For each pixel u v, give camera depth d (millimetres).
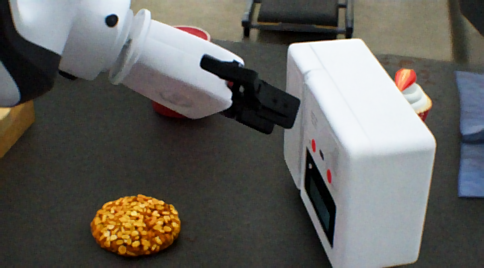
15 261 867
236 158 1041
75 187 984
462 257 880
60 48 636
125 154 1046
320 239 870
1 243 892
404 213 798
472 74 1235
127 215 911
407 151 761
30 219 929
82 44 729
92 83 1202
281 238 909
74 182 993
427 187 788
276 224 930
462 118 1124
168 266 867
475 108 1149
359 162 755
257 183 996
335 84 849
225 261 875
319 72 871
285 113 809
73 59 738
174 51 750
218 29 3408
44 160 1032
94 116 1124
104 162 1030
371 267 827
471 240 905
